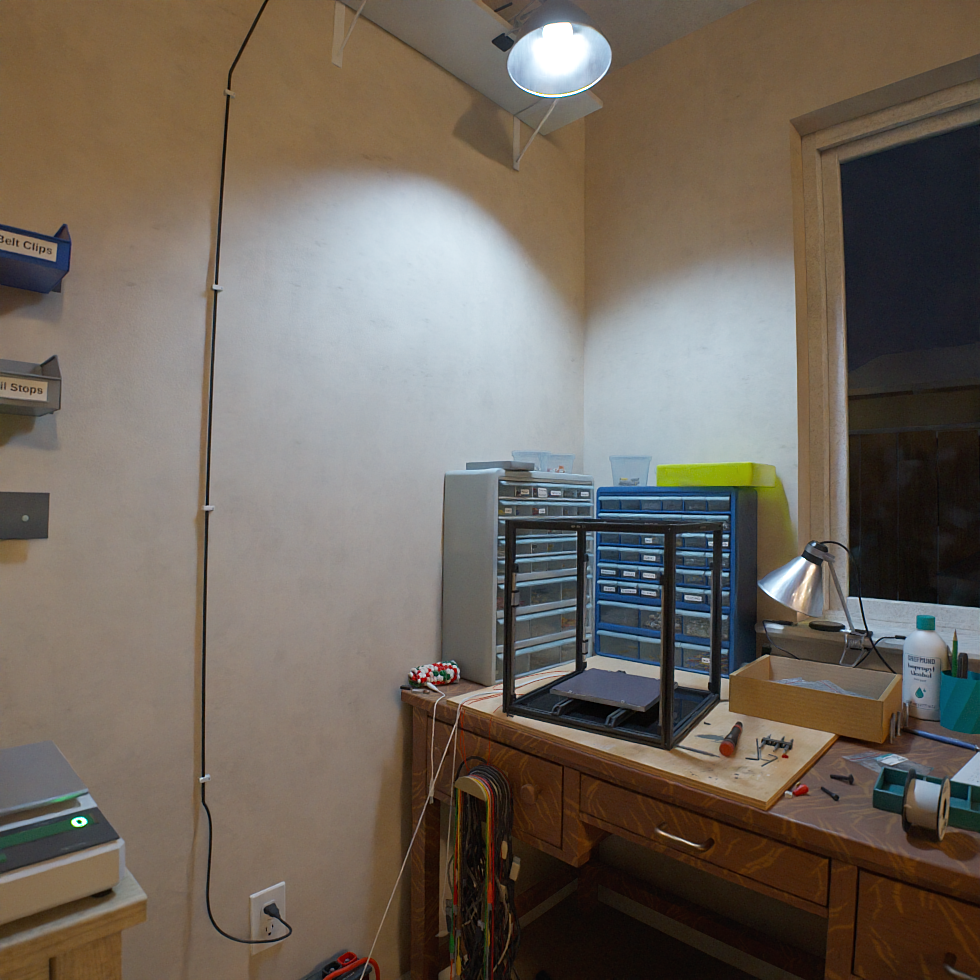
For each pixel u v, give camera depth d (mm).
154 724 975
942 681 1070
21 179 849
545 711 1085
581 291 1850
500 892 1057
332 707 1216
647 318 1710
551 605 1452
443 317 1446
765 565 1464
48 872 536
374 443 1300
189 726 1015
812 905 743
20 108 845
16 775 669
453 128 1477
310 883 1169
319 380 1207
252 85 1107
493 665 1312
